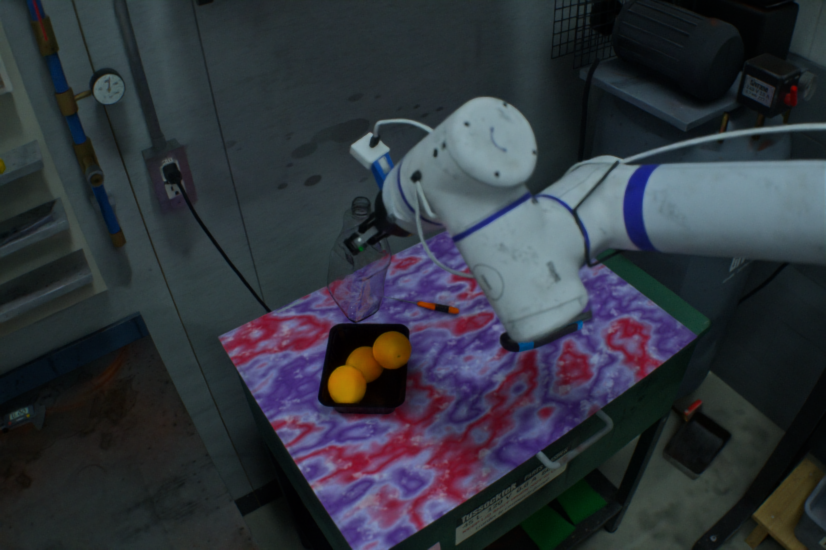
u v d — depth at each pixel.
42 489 1.008
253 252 1.377
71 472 1.036
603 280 1.311
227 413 1.605
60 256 1.086
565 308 0.662
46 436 1.094
